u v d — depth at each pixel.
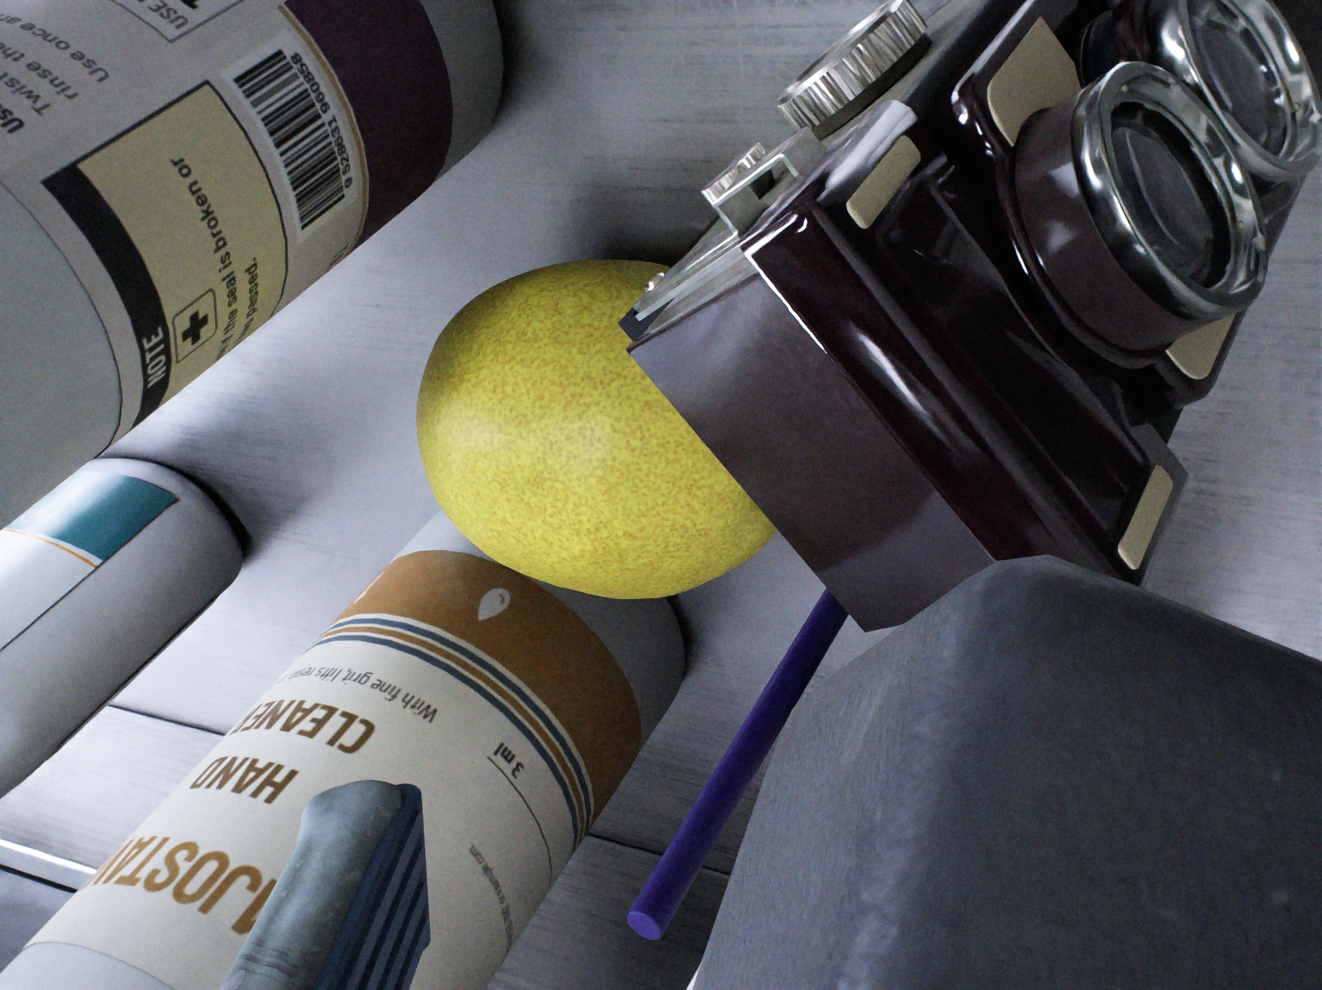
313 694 0.371
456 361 0.327
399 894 0.179
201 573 0.492
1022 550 0.194
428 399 0.333
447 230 0.382
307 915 0.163
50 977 0.318
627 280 0.321
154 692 0.607
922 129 0.198
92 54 0.262
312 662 0.386
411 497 0.455
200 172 0.268
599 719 0.396
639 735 0.416
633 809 0.500
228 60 0.277
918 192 0.192
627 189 0.348
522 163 0.358
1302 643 0.338
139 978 0.314
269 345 0.442
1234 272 0.208
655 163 0.340
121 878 0.337
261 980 0.154
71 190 0.249
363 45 0.299
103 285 0.252
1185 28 0.216
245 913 0.326
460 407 0.322
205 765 0.367
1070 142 0.196
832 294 0.184
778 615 0.411
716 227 0.248
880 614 0.228
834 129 0.238
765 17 0.306
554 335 0.314
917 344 0.184
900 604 0.223
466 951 0.355
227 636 0.555
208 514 0.495
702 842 0.319
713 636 0.429
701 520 0.313
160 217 0.261
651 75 0.327
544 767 0.378
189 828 0.343
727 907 0.055
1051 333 0.202
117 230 0.254
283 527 0.496
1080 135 0.195
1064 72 0.219
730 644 0.427
